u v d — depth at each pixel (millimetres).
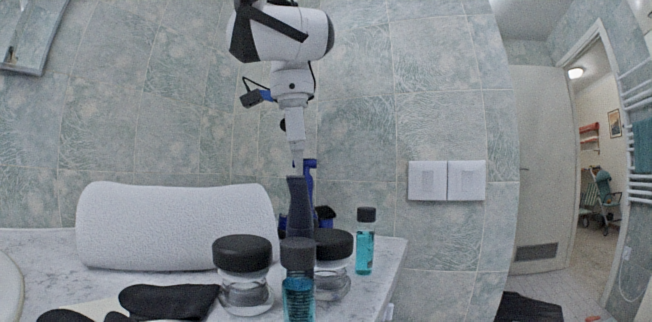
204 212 284
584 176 2360
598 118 1891
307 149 596
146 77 445
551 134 1380
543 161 1409
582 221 2091
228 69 708
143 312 137
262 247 202
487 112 405
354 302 226
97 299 123
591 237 1441
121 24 351
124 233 206
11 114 124
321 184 570
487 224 386
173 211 260
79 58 269
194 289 208
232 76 726
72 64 255
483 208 395
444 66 453
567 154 1285
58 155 243
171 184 522
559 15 1062
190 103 581
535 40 1580
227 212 301
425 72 473
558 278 1057
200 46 594
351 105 550
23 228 137
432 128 460
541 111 1435
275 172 638
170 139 524
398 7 508
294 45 325
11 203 118
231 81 724
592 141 2063
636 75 358
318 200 570
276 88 411
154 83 469
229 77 714
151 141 471
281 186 625
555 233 1268
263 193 358
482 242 386
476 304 366
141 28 406
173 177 529
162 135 501
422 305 425
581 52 957
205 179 629
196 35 574
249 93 415
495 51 396
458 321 377
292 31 300
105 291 143
